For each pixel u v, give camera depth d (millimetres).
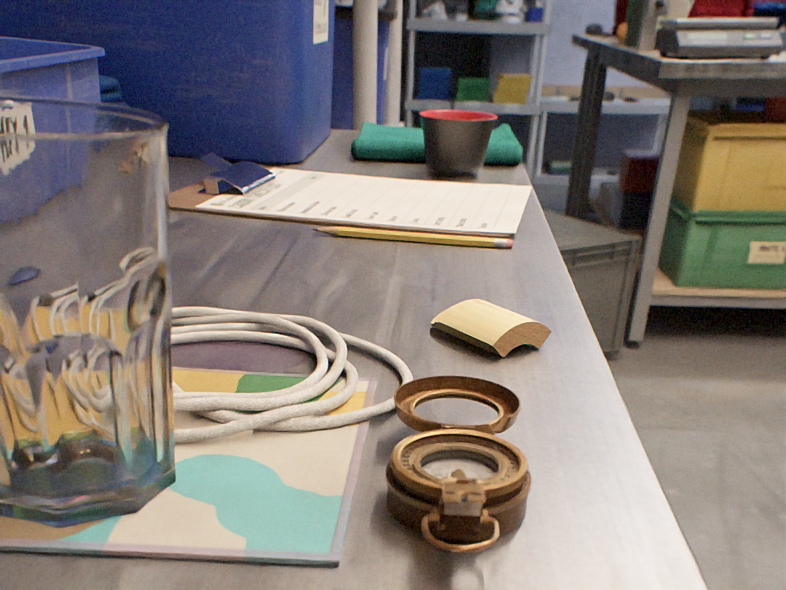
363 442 371
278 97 956
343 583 284
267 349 475
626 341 3272
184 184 866
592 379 454
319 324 481
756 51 2711
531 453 374
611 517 329
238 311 502
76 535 299
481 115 994
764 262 3069
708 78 2786
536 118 5772
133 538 298
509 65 6230
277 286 581
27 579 281
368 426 392
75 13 931
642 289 3092
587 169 4503
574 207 4787
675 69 2704
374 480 347
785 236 3029
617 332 3040
